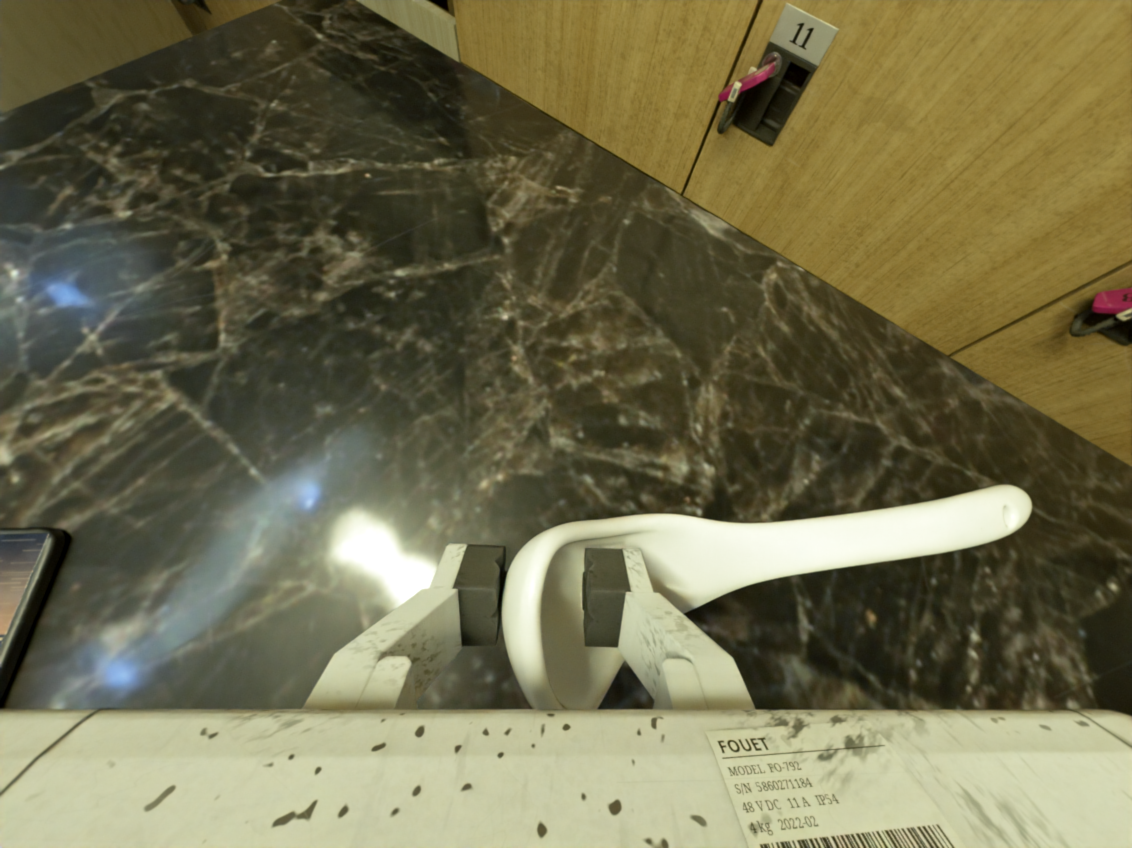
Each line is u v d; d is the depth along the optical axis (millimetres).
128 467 281
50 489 270
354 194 396
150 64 429
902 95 386
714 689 66
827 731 53
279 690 245
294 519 281
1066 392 492
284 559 272
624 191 444
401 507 293
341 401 317
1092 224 376
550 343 360
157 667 242
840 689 283
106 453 283
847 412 371
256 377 316
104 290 328
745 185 535
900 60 370
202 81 429
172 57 437
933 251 465
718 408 356
